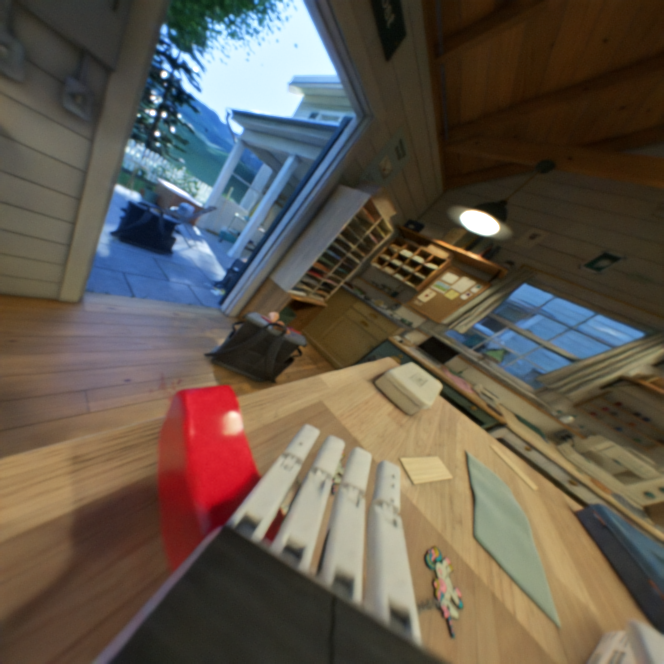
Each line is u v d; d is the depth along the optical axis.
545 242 1.711
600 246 1.551
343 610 0.054
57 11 0.529
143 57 0.678
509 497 0.315
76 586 0.087
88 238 0.964
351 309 2.066
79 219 0.899
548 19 1.004
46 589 0.083
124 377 0.939
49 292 1.061
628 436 1.433
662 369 1.379
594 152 1.204
